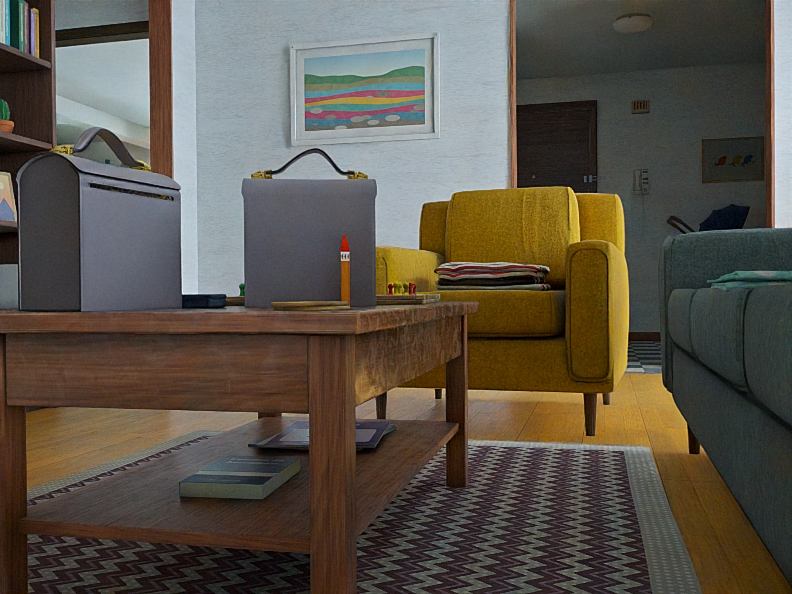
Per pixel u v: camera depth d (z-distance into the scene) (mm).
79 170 989
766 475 897
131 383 982
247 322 913
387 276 2573
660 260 2157
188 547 1385
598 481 1842
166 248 1140
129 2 5036
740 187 6908
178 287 1165
